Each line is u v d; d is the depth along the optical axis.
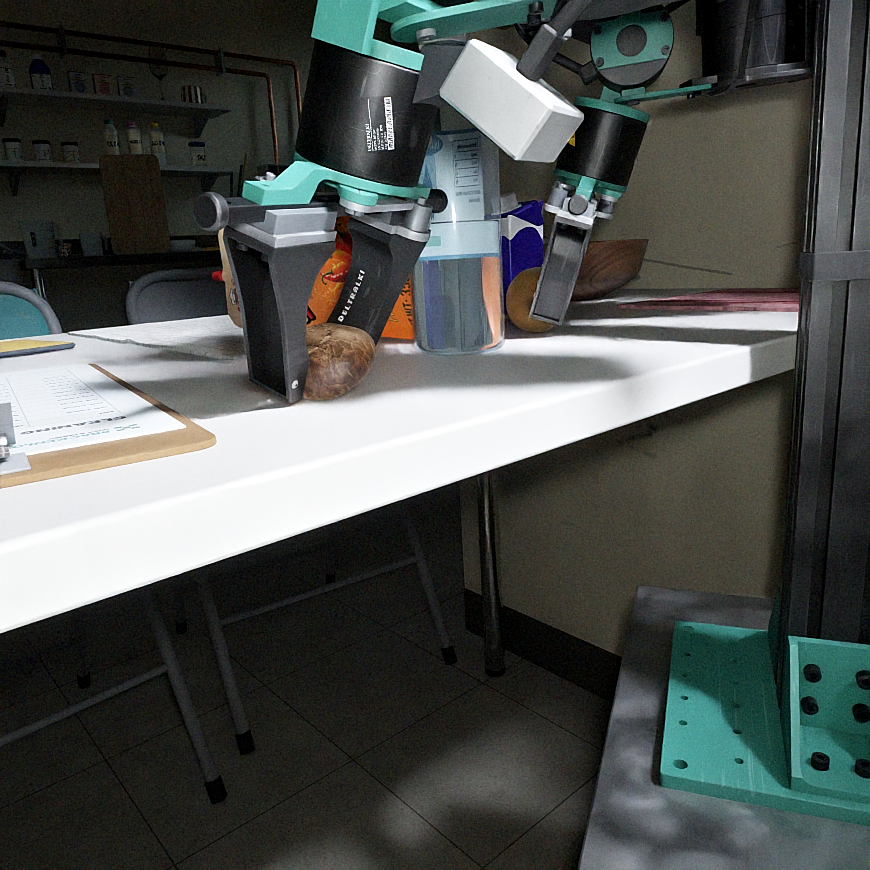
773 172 0.902
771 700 0.508
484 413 0.299
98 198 3.151
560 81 1.111
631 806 0.433
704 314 0.645
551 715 1.267
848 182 0.400
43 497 0.220
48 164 2.819
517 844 0.993
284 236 0.275
